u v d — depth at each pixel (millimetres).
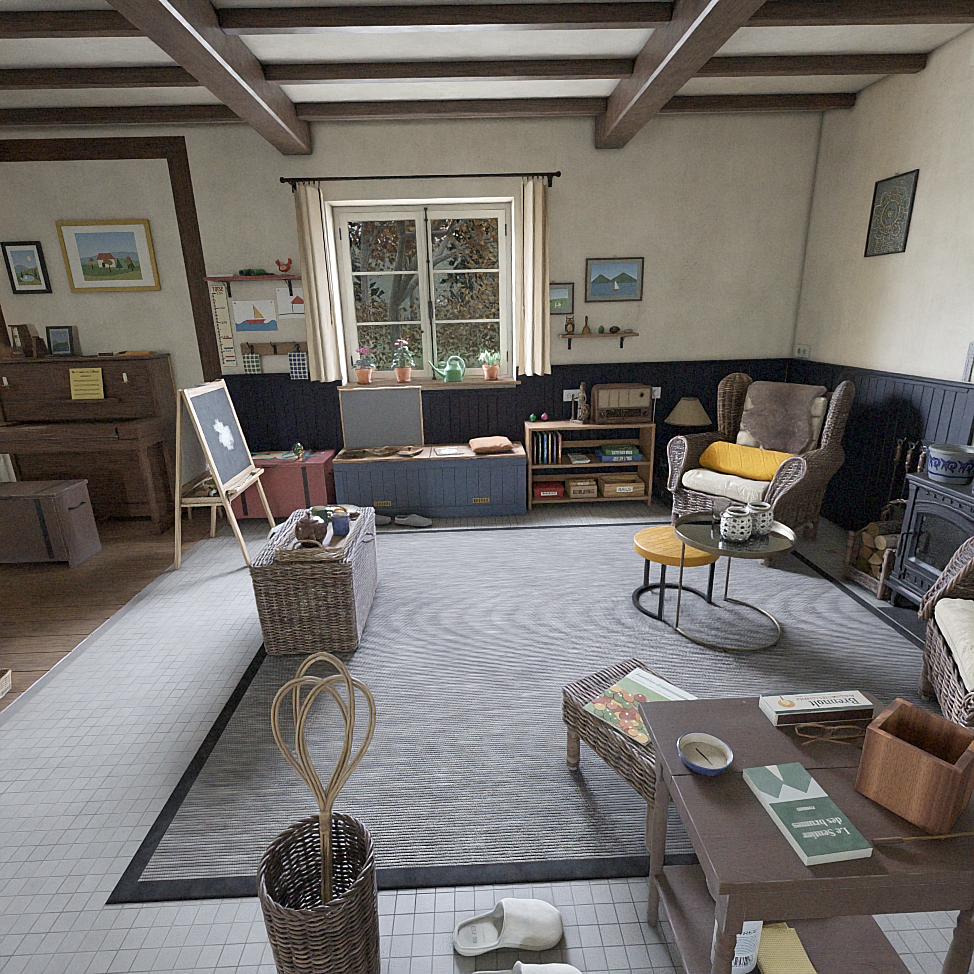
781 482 3092
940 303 2958
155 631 2740
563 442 4415
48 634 2739
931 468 2516
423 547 3618
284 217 3932
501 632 2641
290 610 2440
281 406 4287
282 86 3185
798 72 3005
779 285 4171
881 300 3374
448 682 2295
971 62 2225
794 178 3965
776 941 1169
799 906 931
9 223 3887
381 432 4182
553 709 2124
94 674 2419
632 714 1641
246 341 4163
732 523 2412
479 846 1589
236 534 3353
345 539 2478
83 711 2192
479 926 1372
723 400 3832
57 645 2644
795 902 928
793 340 4290
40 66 2853
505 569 3280
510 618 2758
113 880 1527
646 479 4292
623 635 2590
